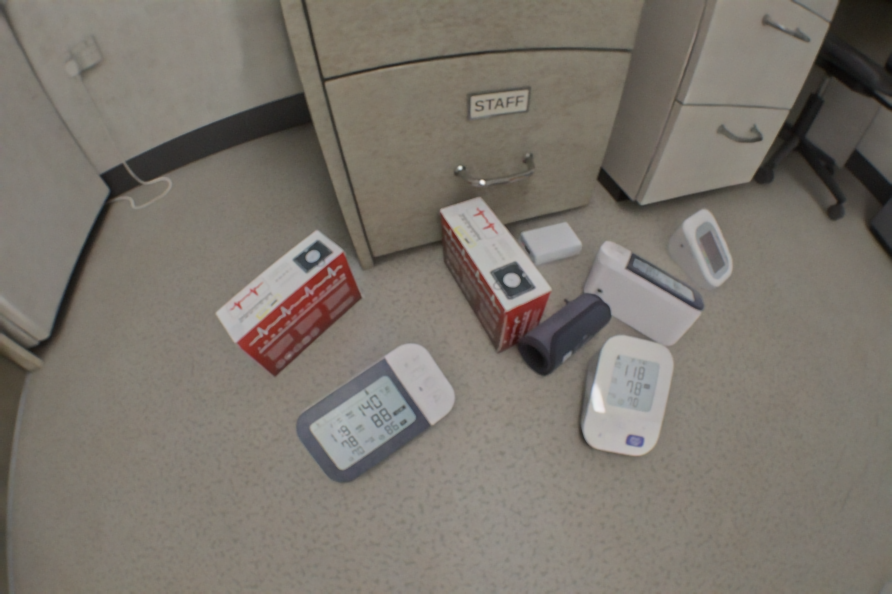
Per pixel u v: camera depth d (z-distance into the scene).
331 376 0.491
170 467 0.398
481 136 0.457
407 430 0.406
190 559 0.323
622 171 0.633
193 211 0.735
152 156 0.800
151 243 0.682
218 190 0.775
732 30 0.330
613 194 0.685
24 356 0.432
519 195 0.572
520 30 0.344
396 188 0.486
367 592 0.322
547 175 0.552
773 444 0.378
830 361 0.438
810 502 0.310
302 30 0.280
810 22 0.314
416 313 0.549
